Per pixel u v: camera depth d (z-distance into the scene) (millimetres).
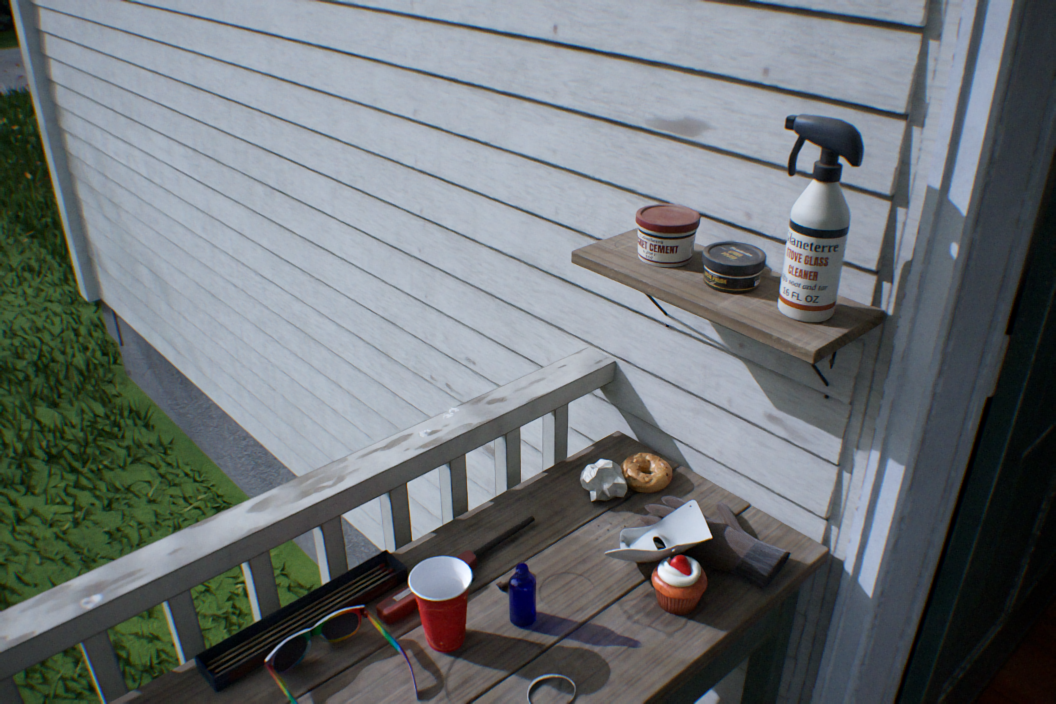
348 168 2044
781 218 1232
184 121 2680
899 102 1050
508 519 1399
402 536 1409
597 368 1571
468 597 1249
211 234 2805
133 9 2699
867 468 1249
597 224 1504
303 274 2414
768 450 1398
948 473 1321
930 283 1093
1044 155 1074
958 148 1010
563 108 1479
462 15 1573
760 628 1349
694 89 1270
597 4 1345
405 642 1175
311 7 1939
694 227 1256
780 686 1555
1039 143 1070
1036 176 1086
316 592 1227
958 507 1801
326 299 2355
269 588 1257
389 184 1939
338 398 2508
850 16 1065
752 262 1187
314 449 2775
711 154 1289
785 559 1314
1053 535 1972
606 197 1473
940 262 1073
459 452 1400
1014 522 1602
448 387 2038
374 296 2155
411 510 2406
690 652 1166
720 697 1701
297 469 2933
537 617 1218
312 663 1140
